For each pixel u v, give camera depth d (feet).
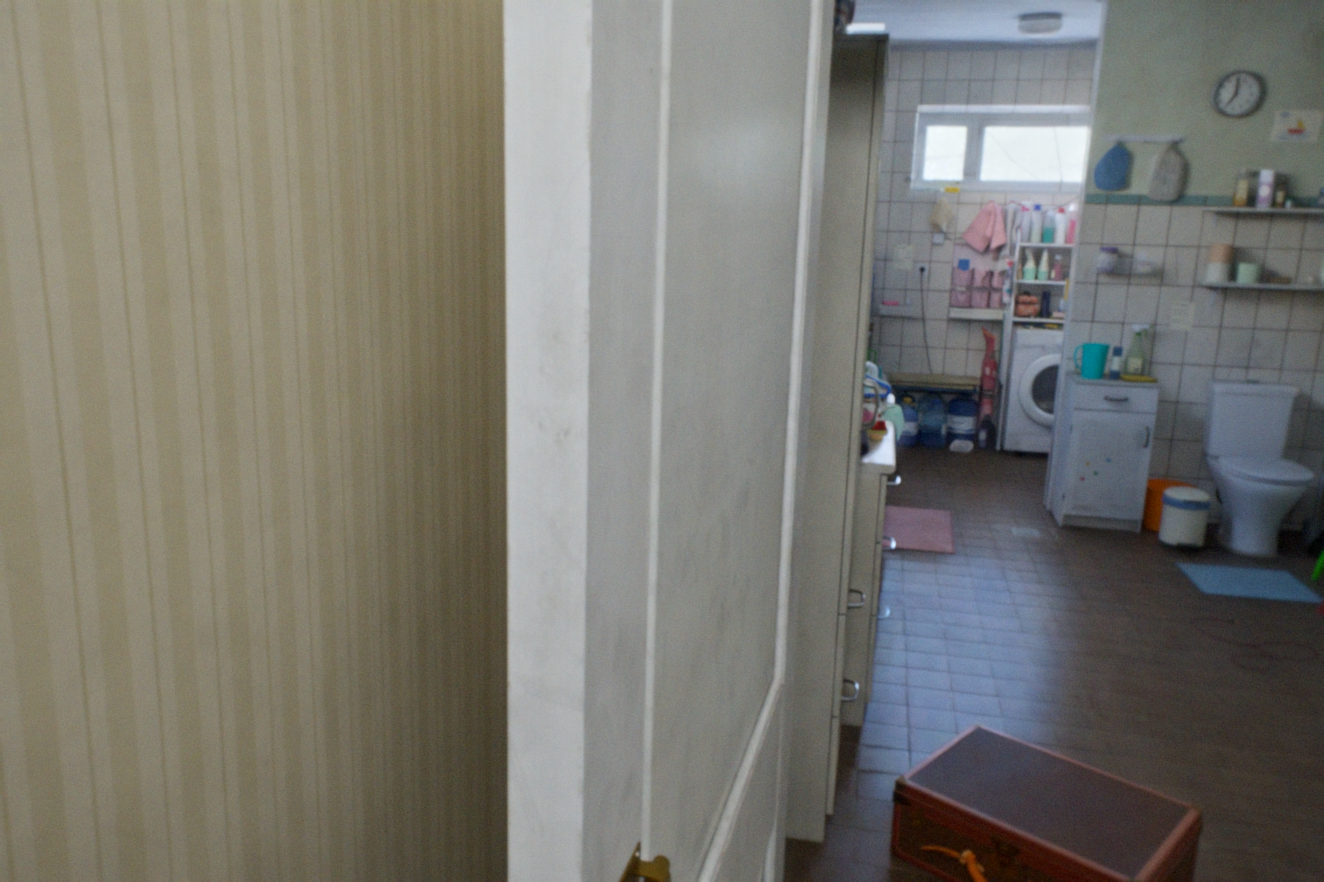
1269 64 17.276
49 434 2.093
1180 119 17.692
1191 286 18.187
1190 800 9.980
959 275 24.395
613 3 1.524
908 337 25.188
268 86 2.726
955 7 19.213
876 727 11.138
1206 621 14.365
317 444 3.081
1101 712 11.649
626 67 1.607
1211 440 18.121
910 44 23.592
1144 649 13.373
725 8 2.334
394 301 3.497
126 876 2.418
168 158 2.374
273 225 2.787
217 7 2.508
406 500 3.696
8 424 1.995
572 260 1.516
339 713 3.334
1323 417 18.198
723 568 2.878
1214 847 9.260
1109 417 17.880
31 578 2.076
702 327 2.375
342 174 3.115
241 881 2.872
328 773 3.295
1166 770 10.494
